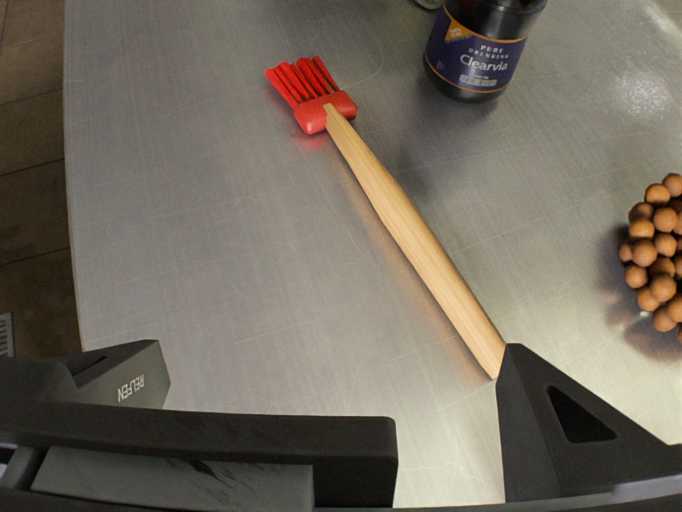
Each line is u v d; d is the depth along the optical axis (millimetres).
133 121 292
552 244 282
